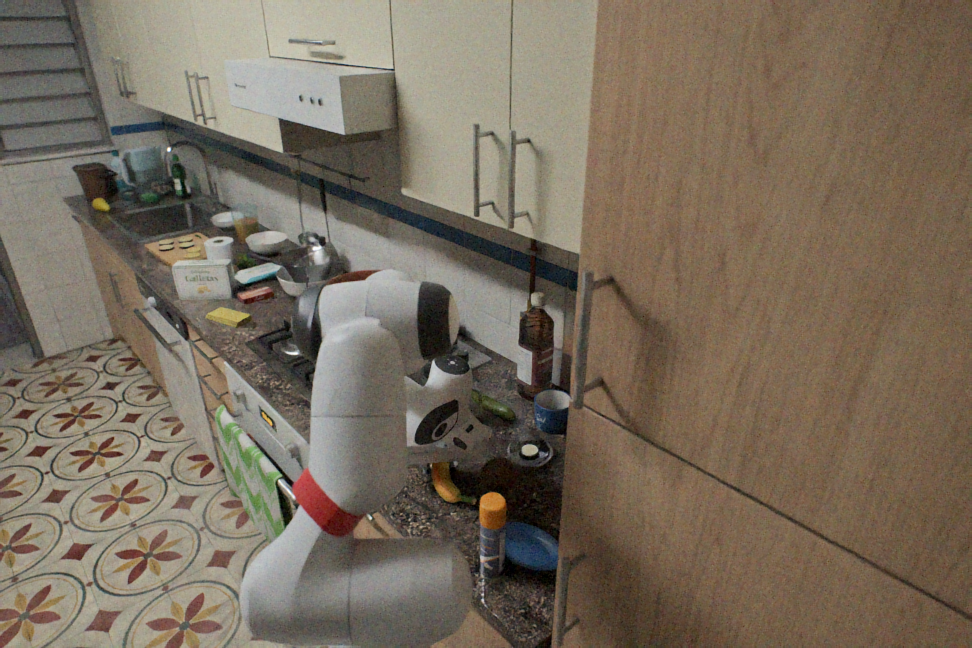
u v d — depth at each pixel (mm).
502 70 1065
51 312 3634
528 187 1102
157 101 2583
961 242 426
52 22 3314
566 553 884
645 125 583
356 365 685
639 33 559
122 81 2734
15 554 2357
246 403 1850
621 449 737
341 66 1414
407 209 2021
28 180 3352
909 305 461
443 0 1123
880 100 436
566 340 1639
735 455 617
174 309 2206
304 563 652
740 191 533
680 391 645
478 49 1093
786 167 498
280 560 664
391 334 734
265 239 2707
